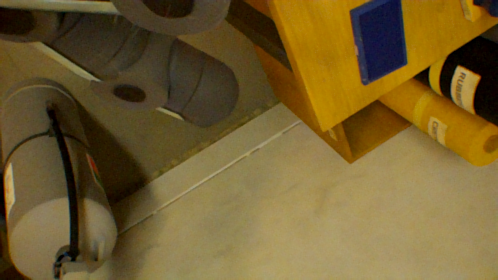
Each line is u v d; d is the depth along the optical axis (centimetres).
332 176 147.0
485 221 119.4
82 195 100.0
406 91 112.0
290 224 139.9
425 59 78.2
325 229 134.4
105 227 102.1
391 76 77.1
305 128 166.6
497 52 84.1
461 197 126.4
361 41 70.6
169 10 7.6
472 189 126.9
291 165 156.4
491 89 81.4
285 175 154.3
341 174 146.3
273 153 163.4
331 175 147.5
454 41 78.9
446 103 103.9
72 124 127.8
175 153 173.7
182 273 141.2
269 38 88.9
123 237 160.4
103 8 7.9
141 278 145.3
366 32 69.9
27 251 97.2
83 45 10.8
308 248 132.0
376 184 139.1
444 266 115.0
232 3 104.6
